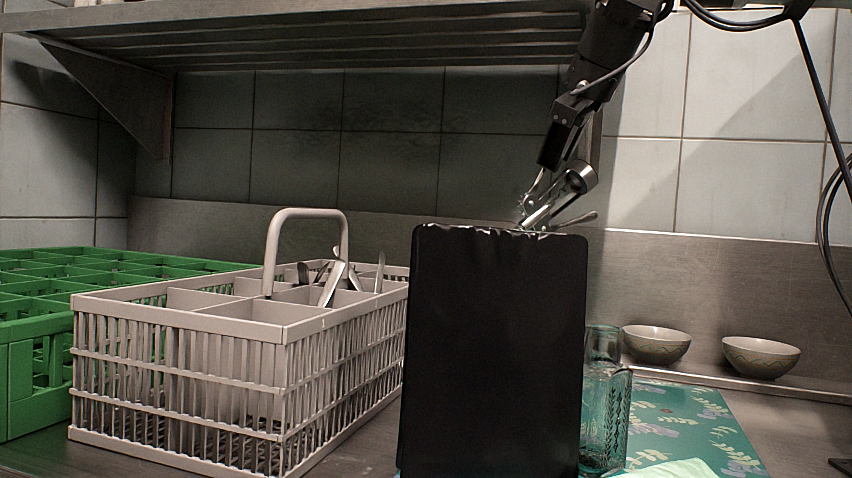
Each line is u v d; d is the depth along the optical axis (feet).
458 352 1.318
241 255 3.695
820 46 2.699
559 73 3.095
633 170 2.991
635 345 2.659
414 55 3.021
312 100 3.582
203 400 1.397
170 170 3.955
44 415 1.601
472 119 3.258
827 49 2.690
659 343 2.587
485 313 1.331
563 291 1.355
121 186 3.943
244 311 1.711
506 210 3.213
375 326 1.836
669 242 2.873
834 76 2.685
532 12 2.292
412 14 2.369
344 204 3.534
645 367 2.537
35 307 1.896
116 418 1.691
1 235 3.172
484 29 2.506
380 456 1.580
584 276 1.362
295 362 1.365
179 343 1.414
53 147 3.433
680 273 2.861
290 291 1.954
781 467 1.658
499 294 1.338
